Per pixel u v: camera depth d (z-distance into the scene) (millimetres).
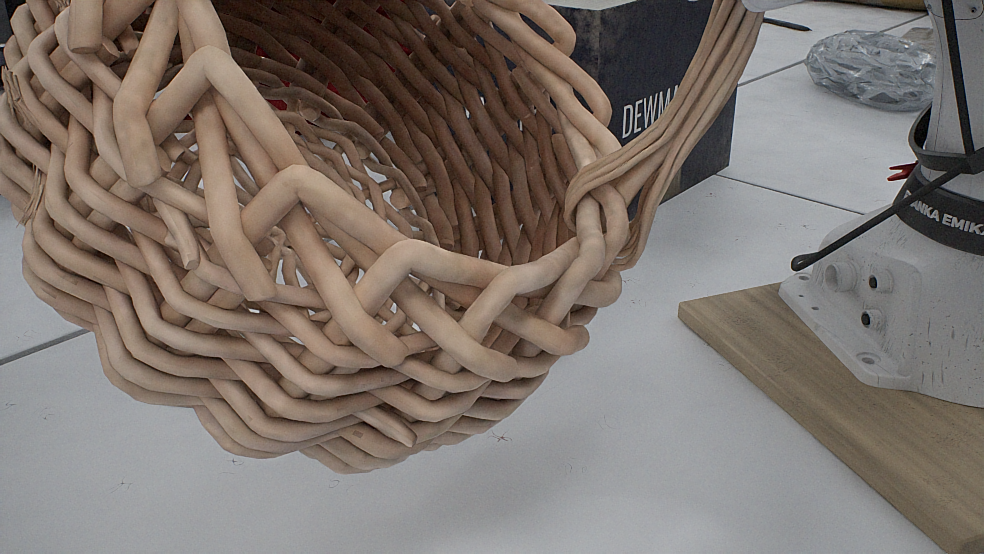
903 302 644
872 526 550
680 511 565
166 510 573
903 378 646
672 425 643
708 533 547
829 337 700
